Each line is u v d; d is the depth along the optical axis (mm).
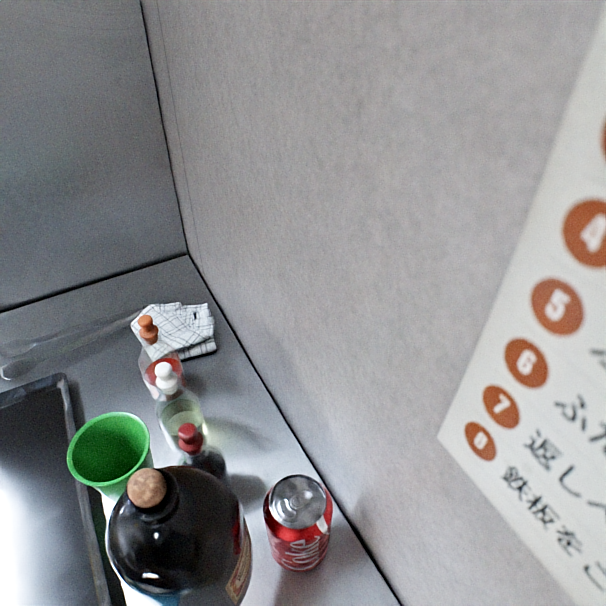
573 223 126
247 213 421
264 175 348
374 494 364
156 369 439
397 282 229
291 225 333
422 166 181
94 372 607
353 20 185
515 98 130
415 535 314
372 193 222
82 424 541
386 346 262
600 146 110
